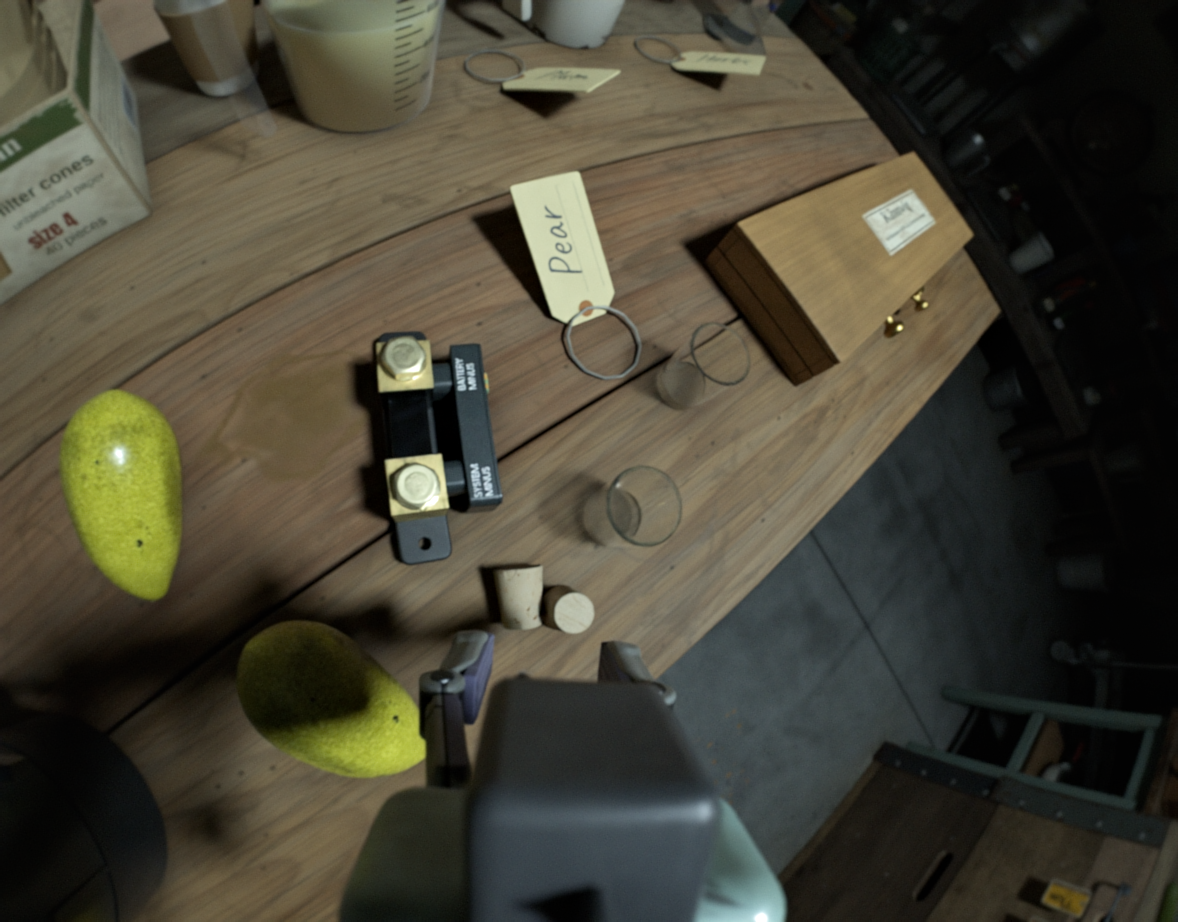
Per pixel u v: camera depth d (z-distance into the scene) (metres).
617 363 0.269
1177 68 0.820
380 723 0.152
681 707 1.062
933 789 1.010
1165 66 0.853
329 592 0.193
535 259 0.238
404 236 0.236
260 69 0.214
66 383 0.153
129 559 0.132
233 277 0.197
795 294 0.270
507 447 0.237
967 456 1.676
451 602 0.213
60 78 0.102
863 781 1.192
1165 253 1.267
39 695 0.123
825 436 0.318
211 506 0.178
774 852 1.072
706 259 0.304
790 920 0.906
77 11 0.088
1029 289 1.450
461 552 0.219
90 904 0.075
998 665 1.554
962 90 1.571
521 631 0.223
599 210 0.286
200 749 0.155
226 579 0.176
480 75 0.275
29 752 0.090
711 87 0.361
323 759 0.137
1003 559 1.669
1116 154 1.019
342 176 0.227
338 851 0.168
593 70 0.270
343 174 0.228
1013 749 1.532
